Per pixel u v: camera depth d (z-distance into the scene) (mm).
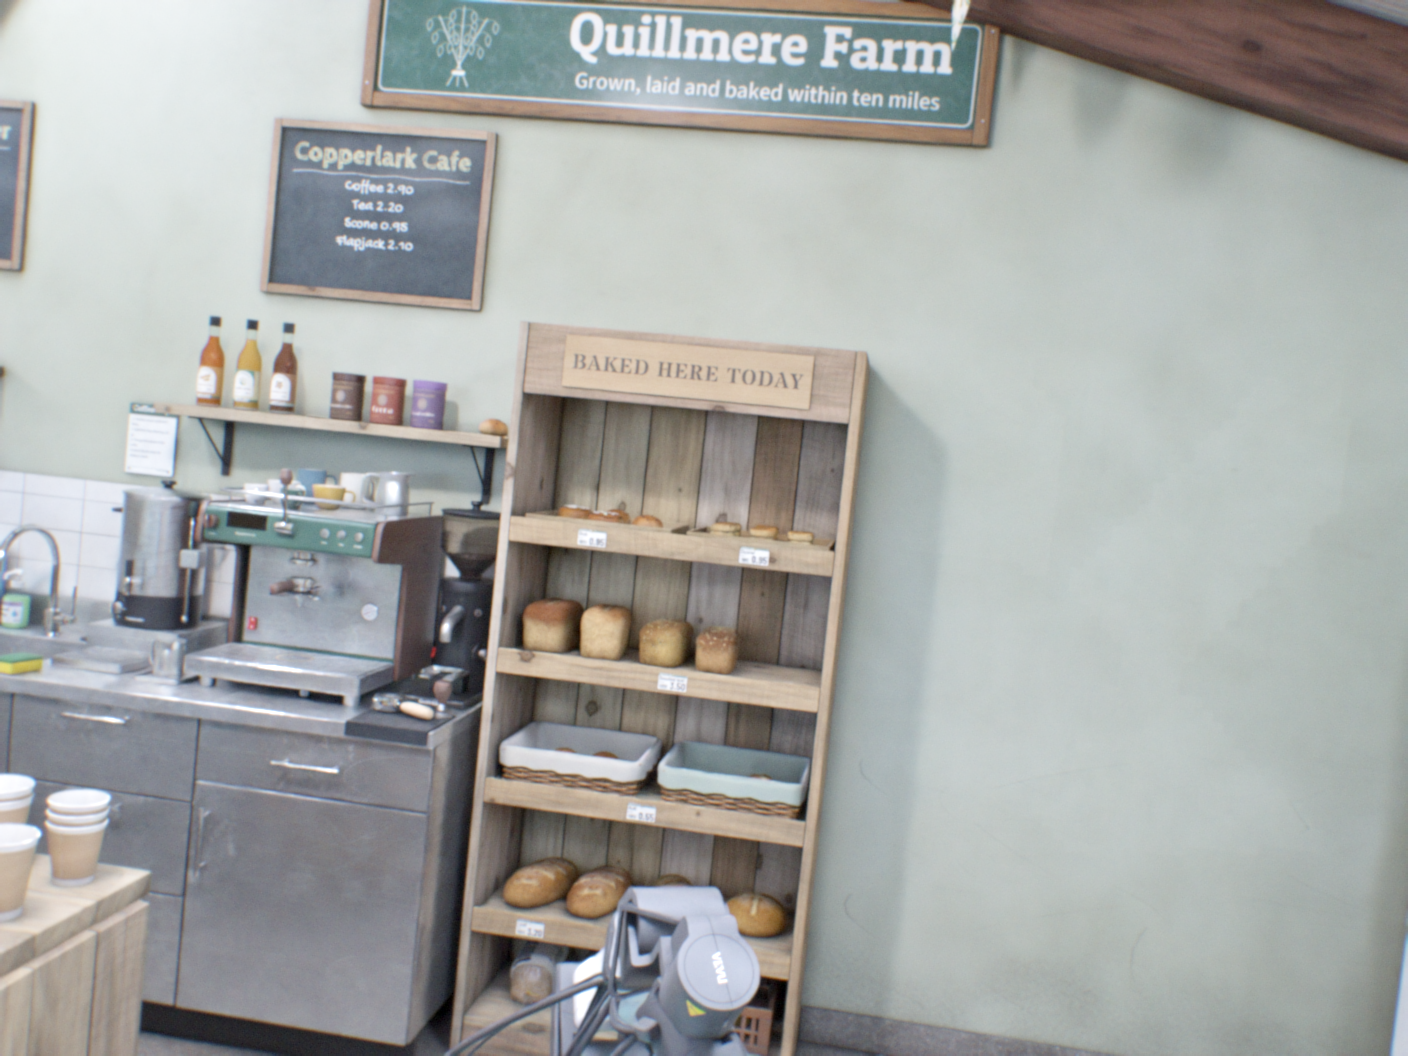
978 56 3395
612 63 3535
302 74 3685
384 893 3047
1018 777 3459
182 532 3518
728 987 840
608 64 3537
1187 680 3388
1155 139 3357
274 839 3082
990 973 3486
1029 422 3425
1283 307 3325
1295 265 3318
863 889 3528
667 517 3554
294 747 3068
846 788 3526
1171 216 3358
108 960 1831
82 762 3148
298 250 3692
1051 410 3416
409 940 3041
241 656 3260
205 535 3226
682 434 3541
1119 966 3436
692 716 3562
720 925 869
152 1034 3229
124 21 3758
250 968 3101
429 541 3501
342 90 3669
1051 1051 3460
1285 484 3338
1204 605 3376
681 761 3465
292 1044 3189
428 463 3667
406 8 3614
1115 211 3377
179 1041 3208
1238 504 3356
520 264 3611
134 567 3491
